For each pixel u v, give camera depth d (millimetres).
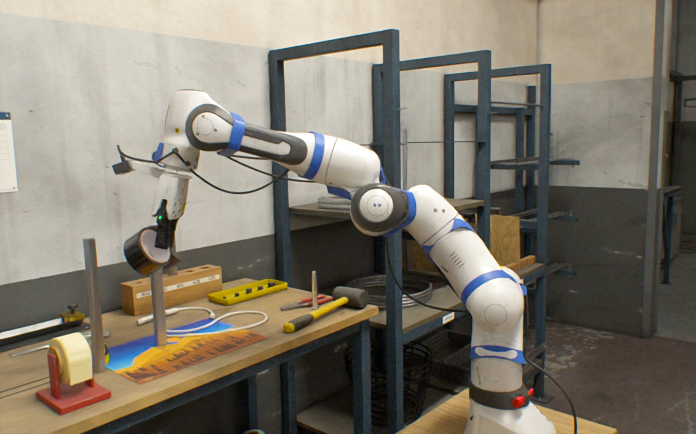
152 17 1787
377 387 2635
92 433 1084
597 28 3760
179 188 1286
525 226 2893
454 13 3154
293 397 2315
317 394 2501
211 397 2063
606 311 3929
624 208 3778
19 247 1537
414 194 1231
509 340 1238
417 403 2294
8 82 1488
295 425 2335
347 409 2426
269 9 2146
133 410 1119
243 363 1326
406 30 2822
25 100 1523
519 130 3720
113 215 1734
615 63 3713
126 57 1731
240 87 2068
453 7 3142
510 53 3714
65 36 1590
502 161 3336
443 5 3063
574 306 4072
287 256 2236
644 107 3631
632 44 3634
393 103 1802
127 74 1737
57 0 1567
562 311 4133
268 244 2223
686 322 4077
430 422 1376
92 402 1106
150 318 1612
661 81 3548
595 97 3819
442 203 1230
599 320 3967
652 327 3812
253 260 2171
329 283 2512
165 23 1823
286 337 1462
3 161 1490
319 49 1978
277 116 2154
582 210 3960
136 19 1747
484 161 2309
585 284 4003
